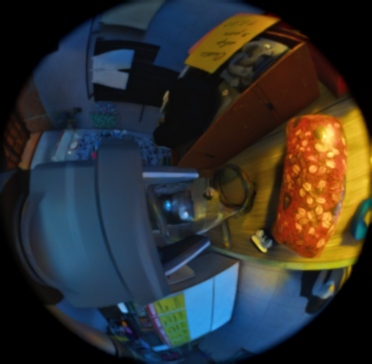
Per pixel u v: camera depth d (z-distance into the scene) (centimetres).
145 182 8.1
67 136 102.4
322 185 6.1
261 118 18.0
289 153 11.9
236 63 10.9
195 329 34.0
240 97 13.8
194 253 7.7
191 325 36.0
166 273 5.5
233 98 17.3
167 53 58.5
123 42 29.0
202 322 40.7
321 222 5.5
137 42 34.8
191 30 29.9
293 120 10.4
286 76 6.5
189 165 37.8
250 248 25.8
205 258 99.8
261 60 6.5
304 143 8.7
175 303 42.9
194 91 17.7
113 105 110.3
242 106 15.6
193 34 35.0
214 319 45.8
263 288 49.6
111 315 56.1
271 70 6.9
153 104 130.1
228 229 34.5
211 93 18.0
